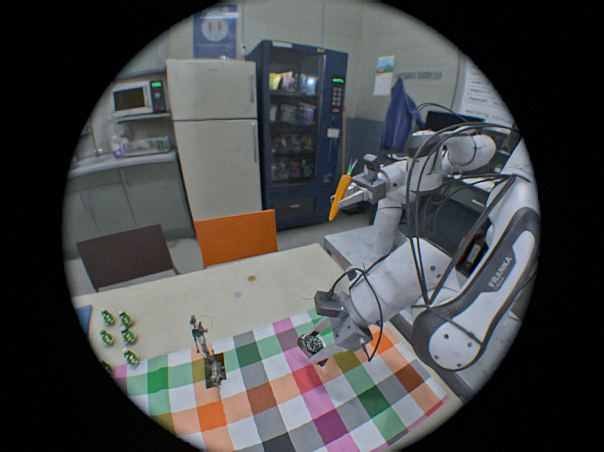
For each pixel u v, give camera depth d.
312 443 0.357
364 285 0.379
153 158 1.710
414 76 1.945
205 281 0.737
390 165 0.636
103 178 1.625
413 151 0.548
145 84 1.532
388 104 2.352
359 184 0.638
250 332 0.576
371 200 0.616
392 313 0.355
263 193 2.281
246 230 1.109
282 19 2.009
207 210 2.025
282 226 2.418
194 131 1.654
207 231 1.028
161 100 1.653
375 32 2.219
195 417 0.380
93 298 0.614
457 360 0.229
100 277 0.876
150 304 0.629
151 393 0.405
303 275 0.788
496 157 1.441
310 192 2.349
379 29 2.150
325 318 0.460
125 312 0.591
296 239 2.346
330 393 0.447
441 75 1.689
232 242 1.098
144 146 2.099
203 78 1.491
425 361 0.261
